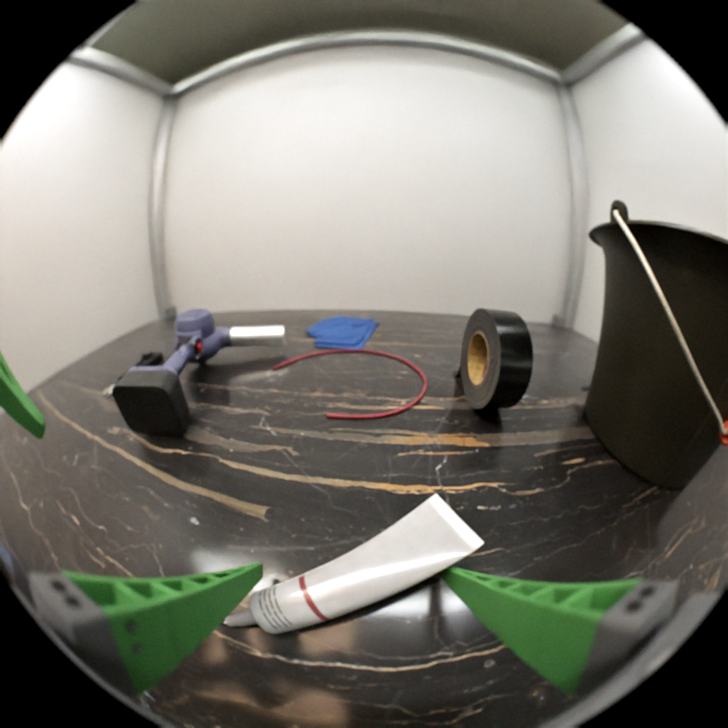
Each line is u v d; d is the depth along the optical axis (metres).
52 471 0.085
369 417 0.254
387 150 0.519
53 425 0.140
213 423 0.230
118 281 0.491
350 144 0.515
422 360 0.396
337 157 0.534
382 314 0.678
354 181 0.565
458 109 0.434
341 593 0.075
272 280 0.695
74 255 0.289
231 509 0.140
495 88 0.369
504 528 0.128
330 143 0.514
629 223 0.101
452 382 0.329
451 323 0.614
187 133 0.453
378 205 0.593
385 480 0.180
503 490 0.160
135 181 0.423
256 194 0.581
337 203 0.594
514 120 0.420
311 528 0.137
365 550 0.098
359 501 0.161
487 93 0.386
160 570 0.076
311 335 0.499
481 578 0.069
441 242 0.625
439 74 0.373
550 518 0.125
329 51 0.337
